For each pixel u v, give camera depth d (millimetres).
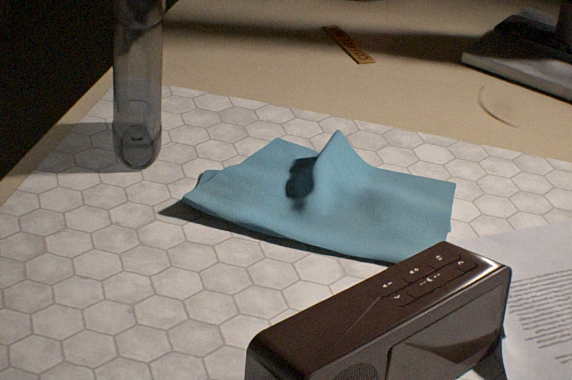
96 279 700
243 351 648
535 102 1018
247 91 979
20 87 2506
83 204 781
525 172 886
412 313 576
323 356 538
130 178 821
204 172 831
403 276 614
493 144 928
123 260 722
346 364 542
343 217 790
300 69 1034
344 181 822
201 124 911
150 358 634
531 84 1046
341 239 763
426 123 953
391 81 1028
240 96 968
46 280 694
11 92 2479
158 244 744
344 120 941
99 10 2992
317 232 768
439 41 1135
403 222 786
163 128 899
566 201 848
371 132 925
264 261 737
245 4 1183
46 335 643
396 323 567
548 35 1121
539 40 1104
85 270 708
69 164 832
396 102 986
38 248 725
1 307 663
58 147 855
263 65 1035
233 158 863
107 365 625
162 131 894
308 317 574
